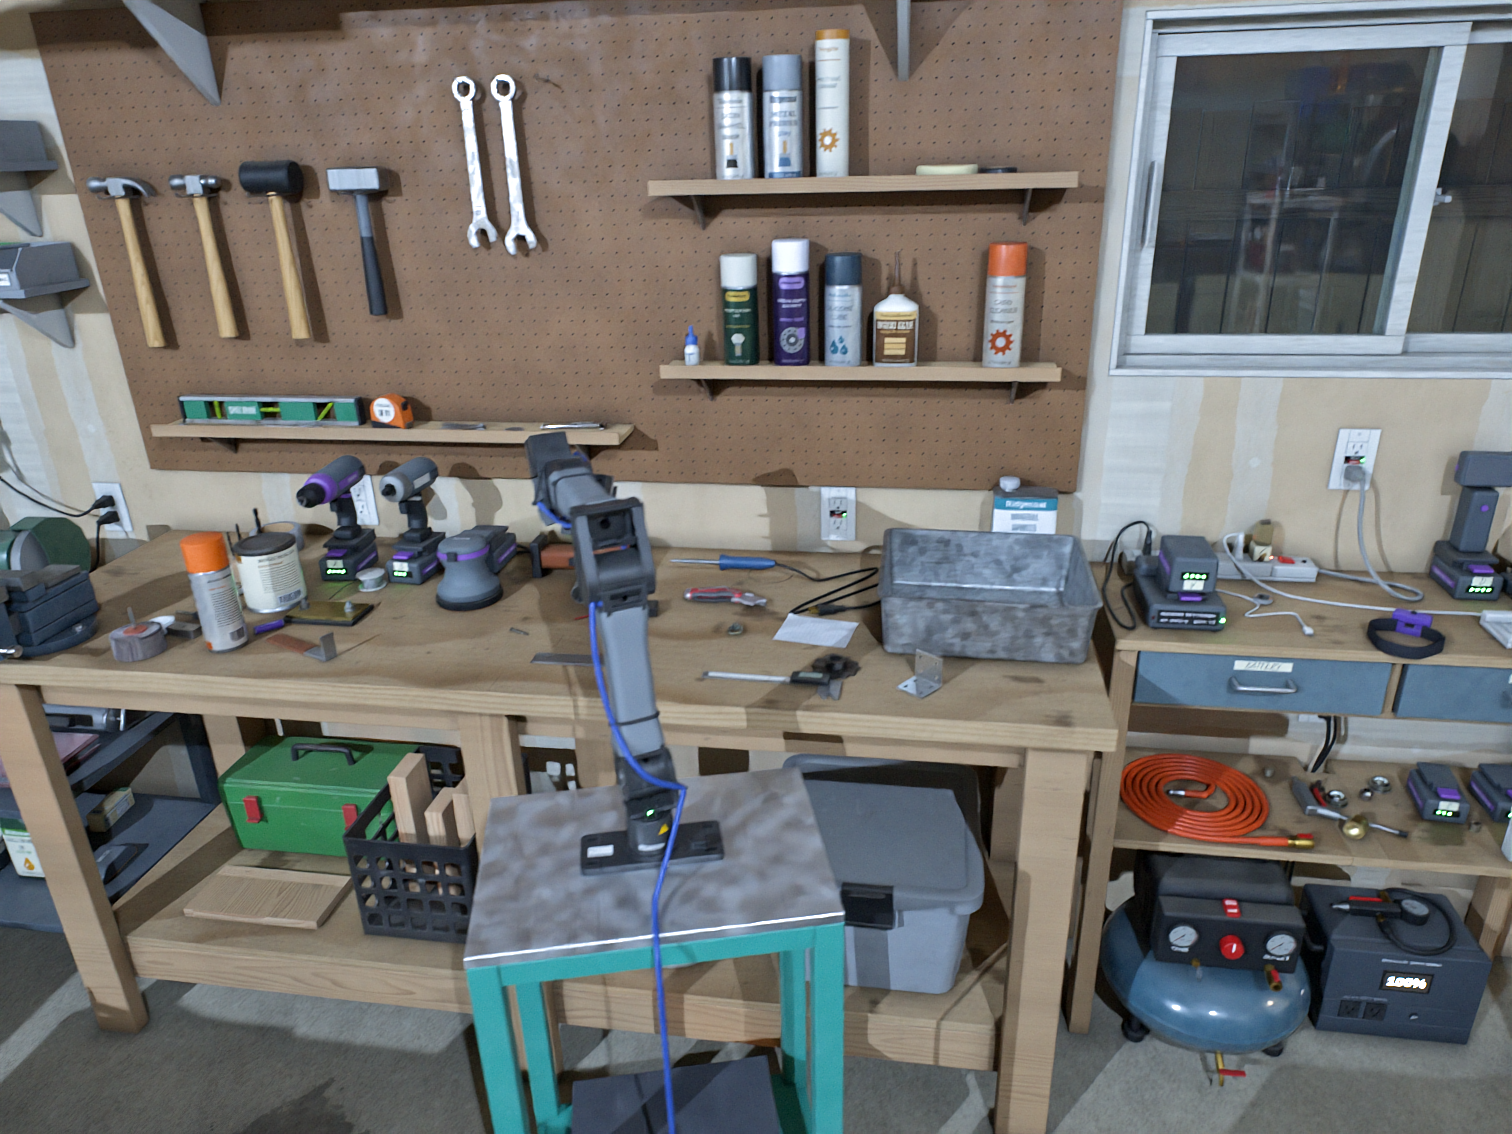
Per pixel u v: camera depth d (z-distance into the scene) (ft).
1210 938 6.265
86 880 6.588
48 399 7.520
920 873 6.024
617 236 6.344
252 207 6.640
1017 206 5.918
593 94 6.047
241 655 5.814
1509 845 5.999
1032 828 5.295
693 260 6.327
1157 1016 6.426
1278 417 6.209
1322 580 6.354
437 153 6.322
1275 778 6.807
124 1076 6.760
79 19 6.351
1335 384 6.086
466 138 6.173
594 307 6.539
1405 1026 6.701
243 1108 6.510
